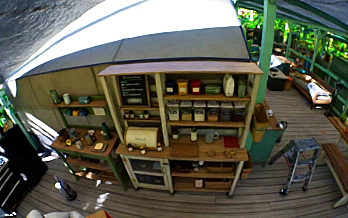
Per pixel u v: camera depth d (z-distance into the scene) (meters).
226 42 1.621
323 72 4.089
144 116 1.925
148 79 1.731
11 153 1.807
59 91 1.996
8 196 1.598
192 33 1.774
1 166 1.560
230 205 2.006
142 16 2.144
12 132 1.863
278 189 2.073
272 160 2.462
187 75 1.659
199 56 1.540
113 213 1.986
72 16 1.345
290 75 4.898
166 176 1.991
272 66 6.693
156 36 1.820
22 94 2.163
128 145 1.763
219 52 1.548
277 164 2.466
